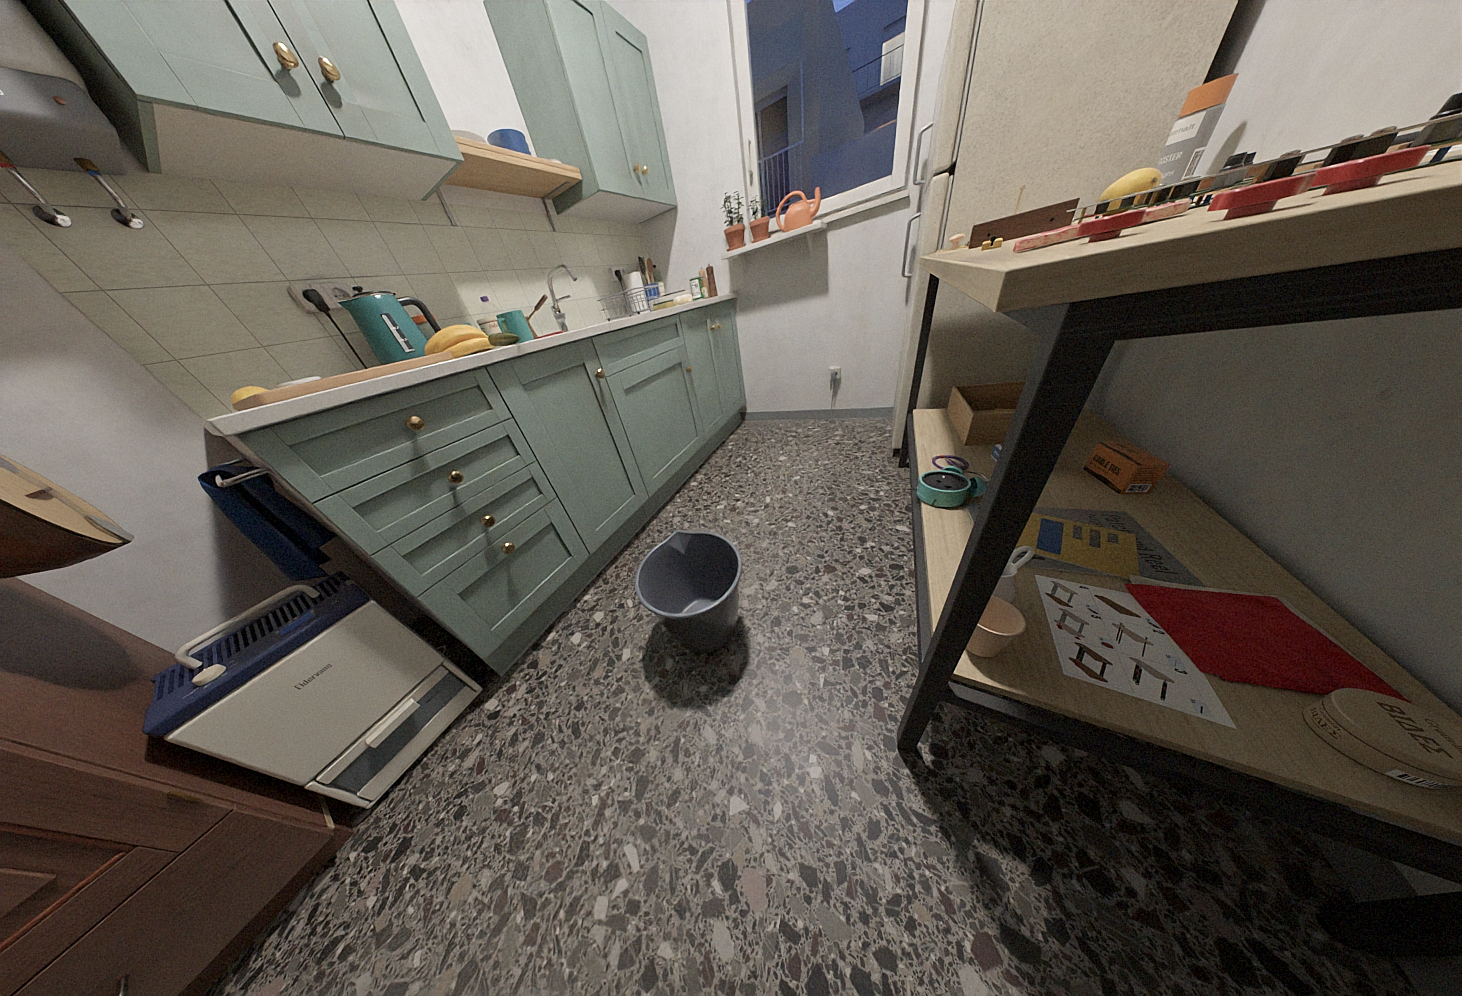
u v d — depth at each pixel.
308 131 0.695
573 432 1.058
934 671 0.457
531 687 0.930
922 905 0.478
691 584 1.039
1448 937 0.313
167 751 0.537
